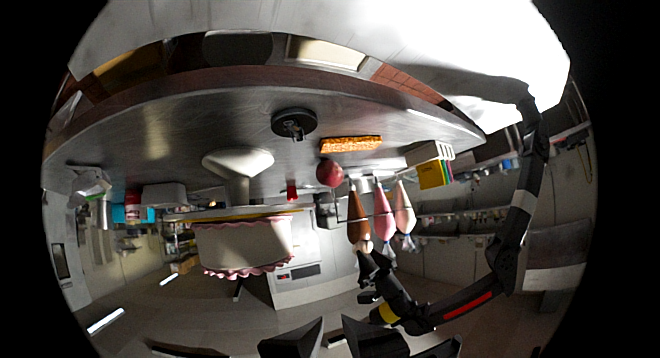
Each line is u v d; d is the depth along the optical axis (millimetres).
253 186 600
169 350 696
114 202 395
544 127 96
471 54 97
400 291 310
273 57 668
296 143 283
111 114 70
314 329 103
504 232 185
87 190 104
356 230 501
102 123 66
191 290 2739
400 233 2944
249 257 208
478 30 61
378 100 185
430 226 2327
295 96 159
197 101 125
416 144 364
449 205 2100
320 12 81
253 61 448
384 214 541
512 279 131
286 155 334
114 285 1293
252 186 597
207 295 2647
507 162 909
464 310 194
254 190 690
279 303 2359
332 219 2393
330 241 2886
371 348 62
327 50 665
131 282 2024
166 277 3175
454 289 1726
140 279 2441
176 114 129
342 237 2976
